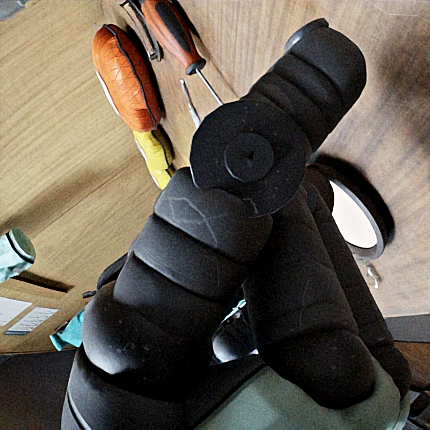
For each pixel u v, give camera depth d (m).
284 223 0.062
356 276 0.071
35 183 0.629
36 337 1.194
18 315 0.921
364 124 0.162
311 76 0.054
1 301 0.768
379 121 0.152
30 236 0.726
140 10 0.295
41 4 0.386
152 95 0.438
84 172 0.755
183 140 0.494
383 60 0.130
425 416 1.910
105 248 1.143
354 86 0.057
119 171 0.877
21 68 0.429
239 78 0.236
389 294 0.250
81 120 0.632
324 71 0.055
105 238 1.087
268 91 0.053
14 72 0.422
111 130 0.734
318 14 0.143
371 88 0.144
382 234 0.183
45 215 0.730
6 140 0.489
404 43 0.117
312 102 0.053
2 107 0.440
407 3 0.106
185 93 0.343
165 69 0.367
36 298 0.960
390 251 0.211
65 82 0.531
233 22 0.200
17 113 0.478
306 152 0.054
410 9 0.107
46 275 0.921
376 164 0.172
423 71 0.118
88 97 0.605
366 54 0.135
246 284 0.058
